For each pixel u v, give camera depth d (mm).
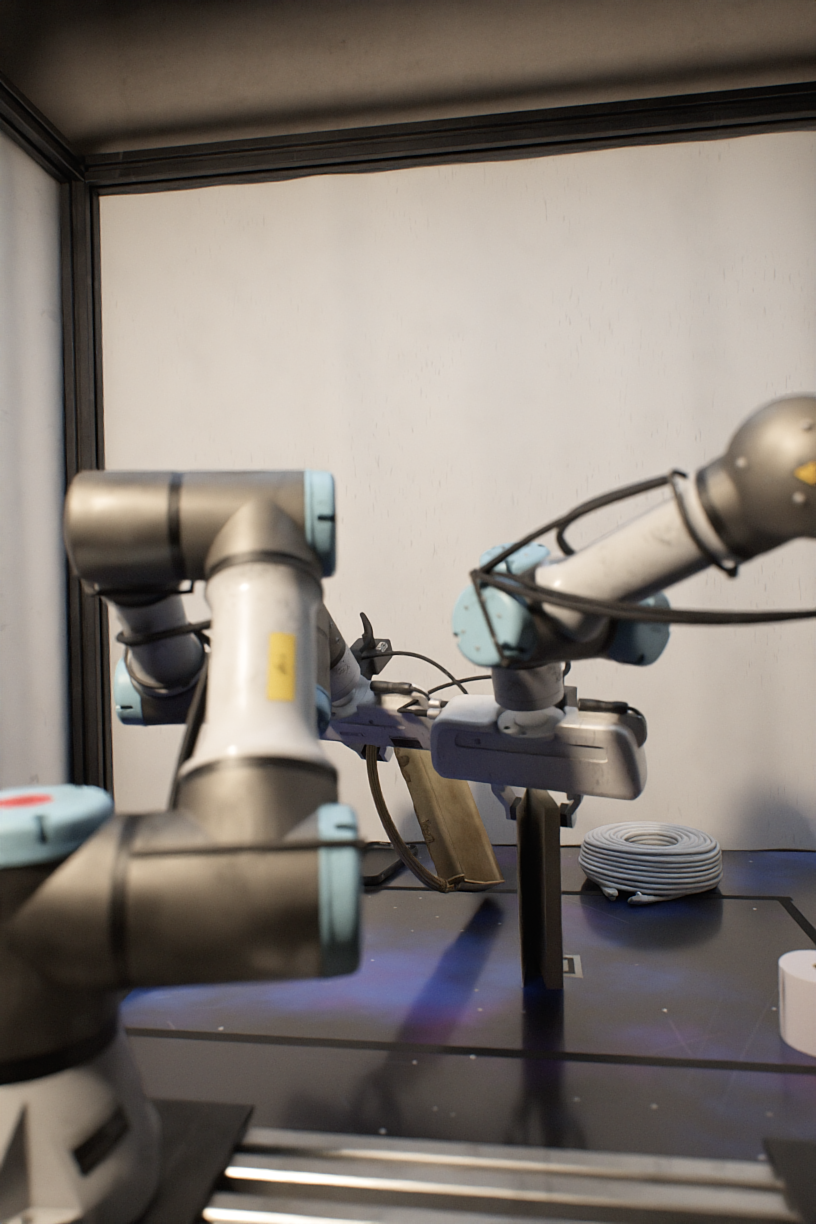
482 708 798
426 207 1251
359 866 425
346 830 435
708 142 1196
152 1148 443
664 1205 435
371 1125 573
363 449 1267
